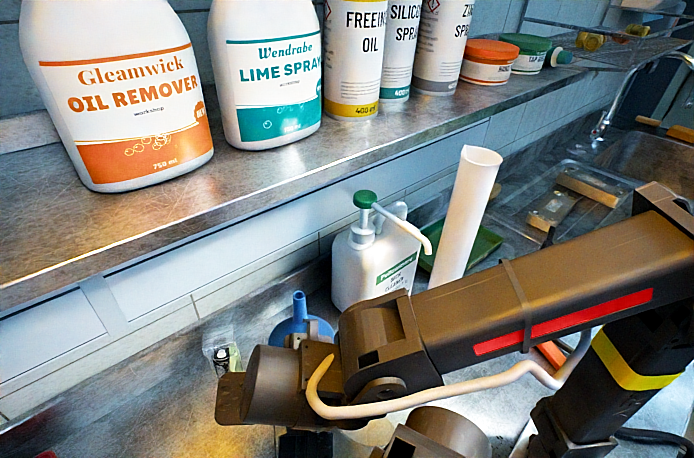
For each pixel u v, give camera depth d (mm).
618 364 336
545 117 1211
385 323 284
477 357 271
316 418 297
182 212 275
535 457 504
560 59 659
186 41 276
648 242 245
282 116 349
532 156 1268
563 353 684
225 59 301
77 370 504
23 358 411
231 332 658
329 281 792
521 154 1187
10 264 225
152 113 272
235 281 625
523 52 607
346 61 386
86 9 224
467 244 913
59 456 511
